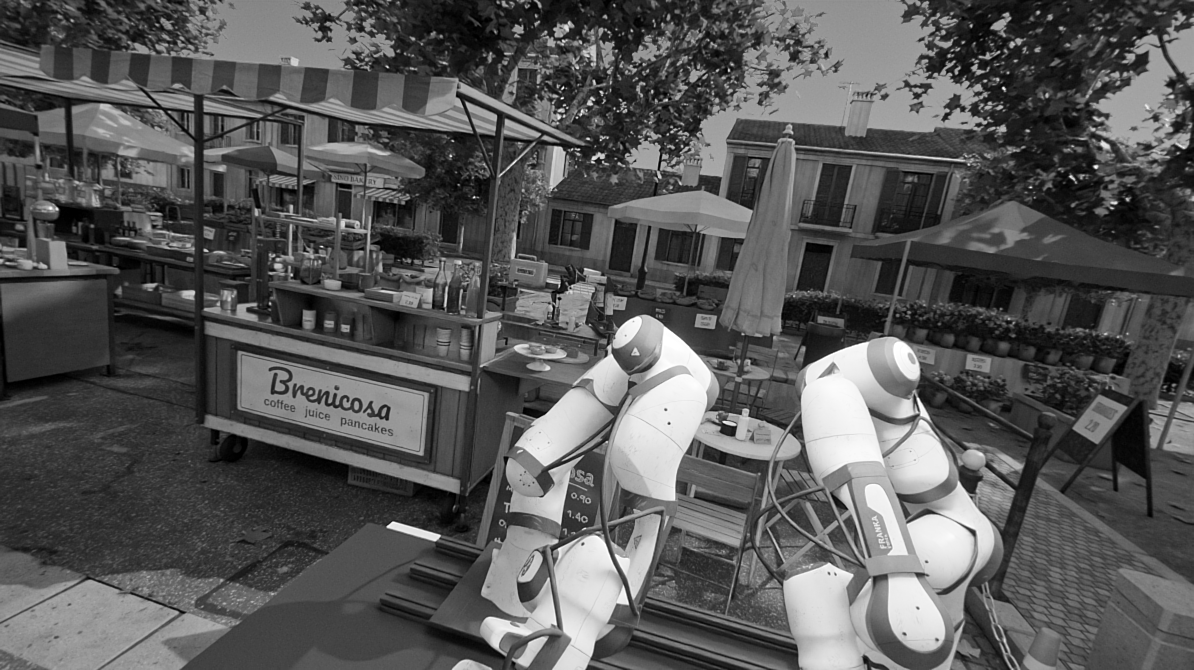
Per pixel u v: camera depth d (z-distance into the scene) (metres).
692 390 0.783
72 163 6.188
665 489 0.756
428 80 1.728
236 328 2.817
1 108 6.283
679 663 1.037
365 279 2.681
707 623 1.139
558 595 0.603
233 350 2.830
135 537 2.326
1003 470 4.515
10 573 2.030
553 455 0.952
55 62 2.083
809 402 0.873
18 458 2.804
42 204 3.770
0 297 3.374
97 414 3.428
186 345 5.110
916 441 0.907
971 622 2.579
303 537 2.490
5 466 2.715
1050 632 1.858
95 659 1.727
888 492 0.741
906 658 0.644
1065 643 2.328
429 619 1.042
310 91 1.825
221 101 4.494
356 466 2.767
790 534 3.161
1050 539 3.329
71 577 2.053
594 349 4.247
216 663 0.894
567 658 0.590
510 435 2.114
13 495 2.494
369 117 3.248
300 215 5.241
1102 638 2.067
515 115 2.393
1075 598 2.698
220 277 6.715
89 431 3.195
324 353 2.706
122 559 2.184
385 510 2.808
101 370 4.178
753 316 3.195
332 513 2.713
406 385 2.603
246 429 2.908
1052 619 2.491
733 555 2.852
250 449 3.256
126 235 5.902
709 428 2.693
